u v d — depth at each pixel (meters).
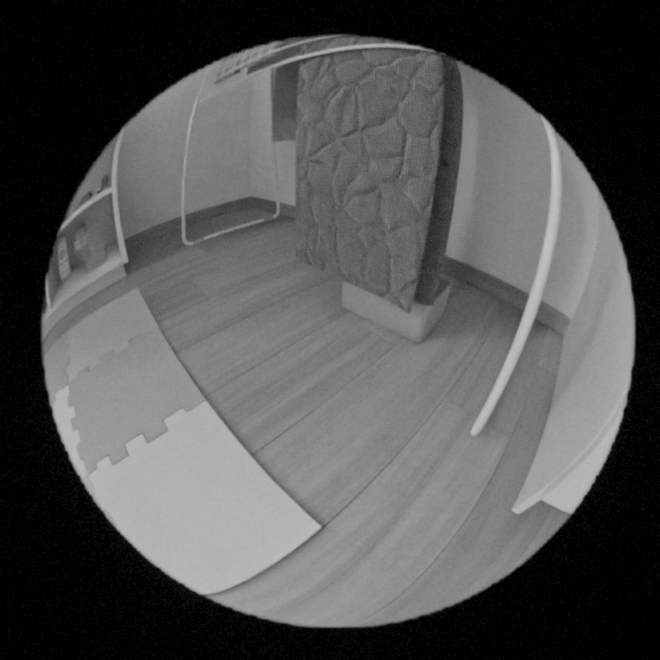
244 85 0.903
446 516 0.290
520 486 0.308
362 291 0.580
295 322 0.596
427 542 0.263
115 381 0.415
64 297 0.542
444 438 0.389
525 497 0.263
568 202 0.443
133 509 0.239
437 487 0.326
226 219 1.196
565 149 0.340
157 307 0.625
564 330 0.591
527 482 0.299
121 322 0.556
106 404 0.370
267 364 0.498
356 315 0.624
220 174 1.150
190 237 1.021
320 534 0.276
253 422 0.401
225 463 0.333
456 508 0.298
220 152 1.079
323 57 0.284
